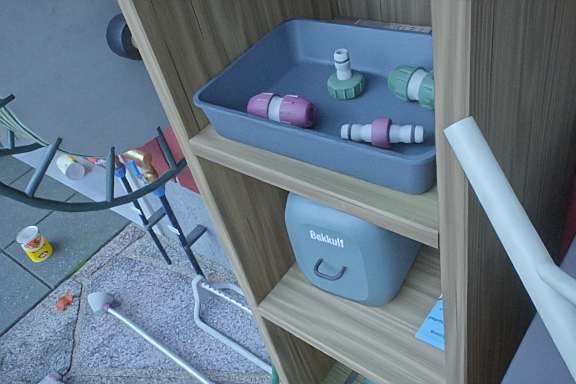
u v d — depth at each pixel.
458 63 0.302
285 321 0.738
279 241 0.763
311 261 0.696
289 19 0.621
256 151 0.532
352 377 0.995
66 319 1.661
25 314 1.720
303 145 0.476
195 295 1.550
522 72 0.380
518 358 0.346
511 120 0.393
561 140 0.544
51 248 1.908
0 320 1.716
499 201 0.261
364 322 0.711
